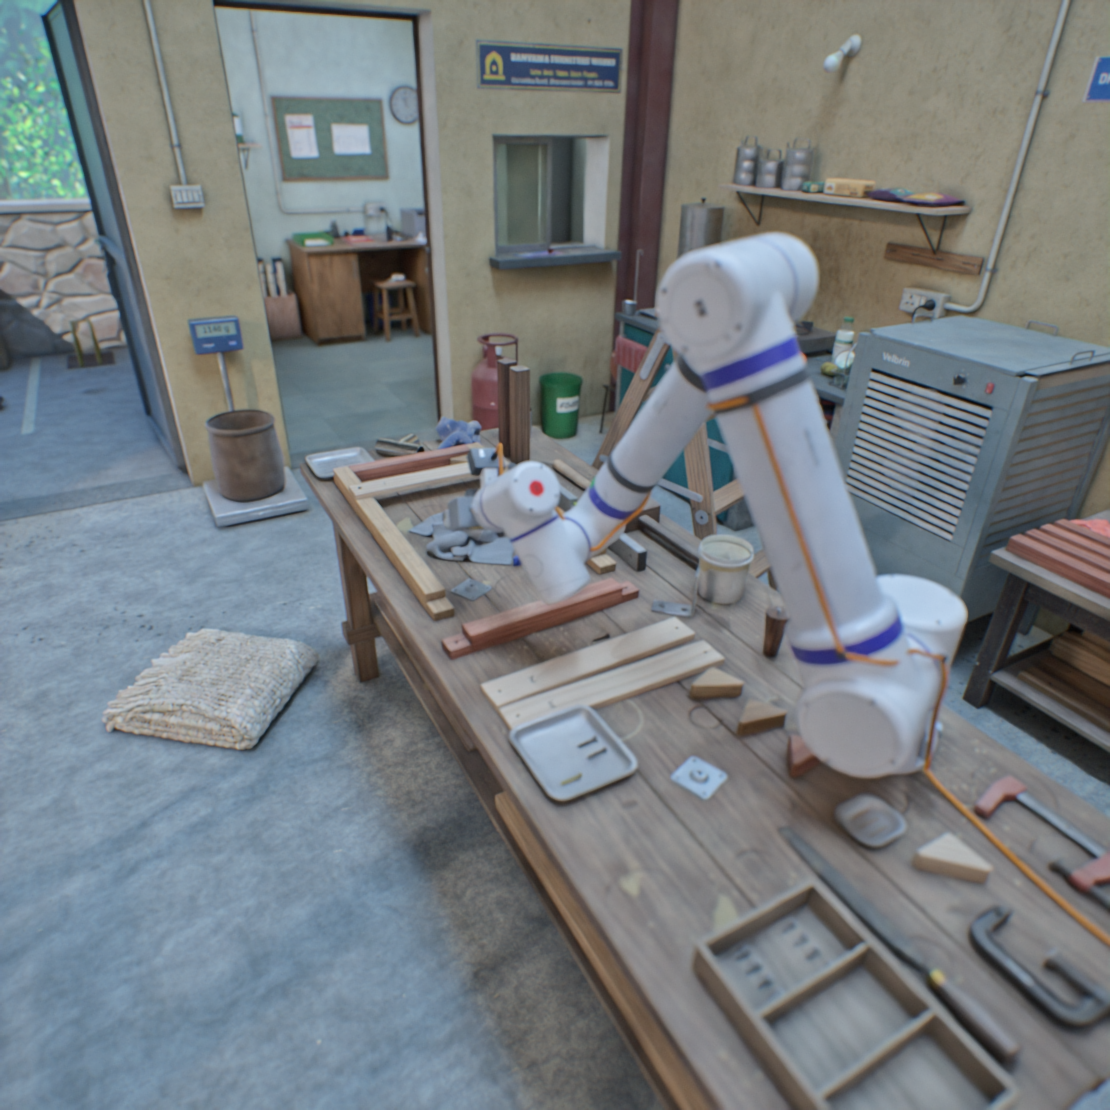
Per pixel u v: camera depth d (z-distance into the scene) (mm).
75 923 1822
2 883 1913
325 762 2285
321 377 5619
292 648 2558
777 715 1340
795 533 1018
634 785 1233
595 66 3972
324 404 5098
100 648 2754
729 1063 872
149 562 3283
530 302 4394
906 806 1203
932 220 2932
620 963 995
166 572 3213
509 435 2380
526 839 1705
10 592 3064
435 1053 1580
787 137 3438
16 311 5804
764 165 3387
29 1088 1513
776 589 3032
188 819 2094
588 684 1428
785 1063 828
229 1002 1665
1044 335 2550
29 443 4431
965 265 2848
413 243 6336
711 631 1607
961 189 2808
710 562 1654
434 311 4334
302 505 3673
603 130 4147
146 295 3523
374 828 2076
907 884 1080
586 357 4743
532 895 1904
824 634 1046
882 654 1033
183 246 3448
